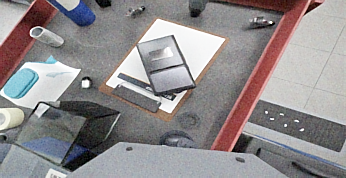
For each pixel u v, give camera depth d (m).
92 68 0.218
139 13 0.226
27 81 0.179
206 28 0.203
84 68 0.220
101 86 0.207
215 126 0.175
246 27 0.195
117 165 0.070
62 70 0.214
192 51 0.196
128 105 0.198
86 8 0.211
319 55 0.898
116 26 0.227
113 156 0.082
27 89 0.181
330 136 0.797
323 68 0.882
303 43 0.927
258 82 0.158
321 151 0.798
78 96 0.212
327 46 0.902
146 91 0.191
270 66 0.152
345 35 0.899
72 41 0.234
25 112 0.221
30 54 0.242
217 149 0.160
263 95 0.900
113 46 0.221
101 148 0.191
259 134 0.860
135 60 0.206
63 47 0.235
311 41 0.922
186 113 0.177
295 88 0.881
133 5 0.230
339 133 0.794
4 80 0.238
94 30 0.232
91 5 0.244
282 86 0.894
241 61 0.187
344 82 0.848
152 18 0.220
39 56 0.238
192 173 0.064
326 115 0.828
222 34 0.198
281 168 0.295
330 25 0.924
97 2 0.226
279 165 0.297
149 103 0.186
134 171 0.064
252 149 0.319
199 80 0.188
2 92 0.186
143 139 0.185
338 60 0.876
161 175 0.062
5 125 0.199
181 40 0.202
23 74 0.182
